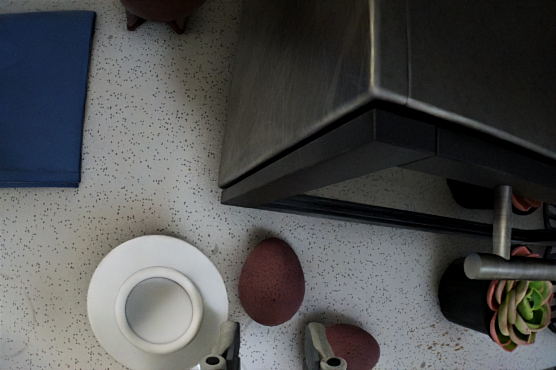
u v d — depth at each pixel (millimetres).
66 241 344
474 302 396
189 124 391
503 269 168
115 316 258
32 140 335
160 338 274
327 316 417
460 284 426
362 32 144
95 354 341
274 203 358
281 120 222
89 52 361
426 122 150
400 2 143
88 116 361
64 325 335
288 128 209
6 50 330
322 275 419
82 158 356
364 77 139
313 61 188
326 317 416
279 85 235
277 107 232
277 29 258
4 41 327
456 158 148
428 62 144
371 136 138
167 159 382
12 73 333
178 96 390
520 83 163
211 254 386
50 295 334
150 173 375
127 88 375
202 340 287
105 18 373
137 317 273
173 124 386
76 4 364
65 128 347
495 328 371
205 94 399
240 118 322
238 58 373
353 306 427
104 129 365
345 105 152
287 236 412
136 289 273
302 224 418
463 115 147
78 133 352
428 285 461
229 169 333
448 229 416
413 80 140
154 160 378
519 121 159
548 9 184
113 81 371
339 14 166
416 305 453
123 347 268
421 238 463
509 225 173
